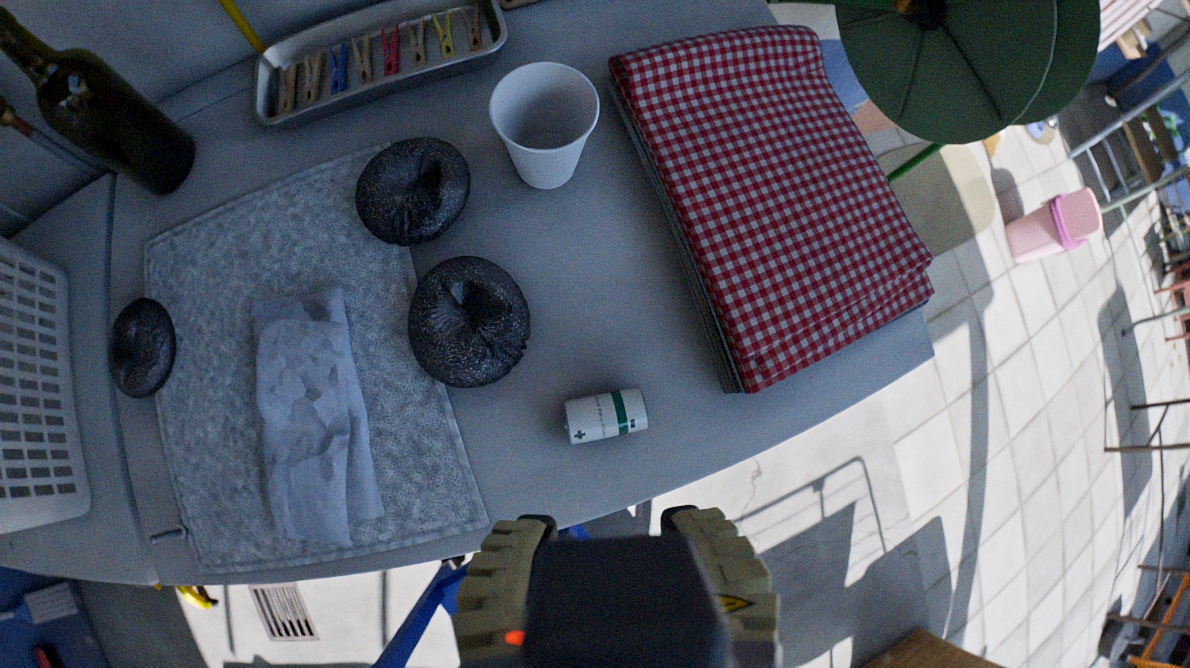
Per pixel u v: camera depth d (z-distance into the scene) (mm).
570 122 384
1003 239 1405
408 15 438
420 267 374
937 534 1079
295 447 307
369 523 308
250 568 282
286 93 401
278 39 431
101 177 388
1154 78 1458
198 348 334
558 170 358
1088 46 307
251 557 285
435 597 773
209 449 309
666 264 388
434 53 436
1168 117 1427
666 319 374
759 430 352
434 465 326
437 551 310
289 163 394
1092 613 897
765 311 342
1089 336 1313
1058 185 1530
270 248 366
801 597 1026
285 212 376
